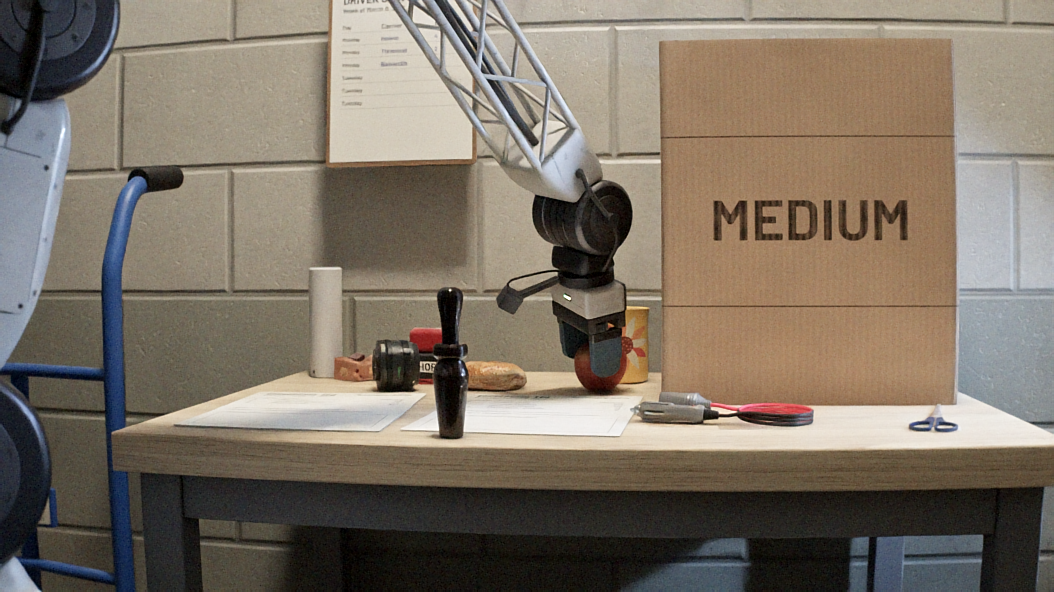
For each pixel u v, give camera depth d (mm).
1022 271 1453
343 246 1592
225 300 1621
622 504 940
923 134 1117
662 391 1184
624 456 912
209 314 1626
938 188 1116
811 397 1150
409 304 1580
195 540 1026
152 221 1636
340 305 1479
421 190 1573
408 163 1513
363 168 1585
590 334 1240
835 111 1136
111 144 1643
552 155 1153
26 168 693
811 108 1141
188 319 1631
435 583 1587
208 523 1637
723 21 1505
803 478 891
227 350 1623
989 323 1462
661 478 908
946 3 1457
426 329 1394
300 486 981
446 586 1584
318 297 1461
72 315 1661
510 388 1314
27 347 1675
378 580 1599
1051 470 860
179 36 1622
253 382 1618
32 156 696
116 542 1292
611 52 1529
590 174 1190
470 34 1117
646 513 937
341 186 1590
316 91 1592
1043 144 1443
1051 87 1438
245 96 1609
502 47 1551
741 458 898
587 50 1534
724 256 1163
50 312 1667
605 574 1550
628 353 1373
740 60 1154
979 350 1465
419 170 1573
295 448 954
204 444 966
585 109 1536
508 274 1558
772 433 971
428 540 1586
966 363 1468
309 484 980
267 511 987
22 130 691
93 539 1668
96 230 1651
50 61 694
